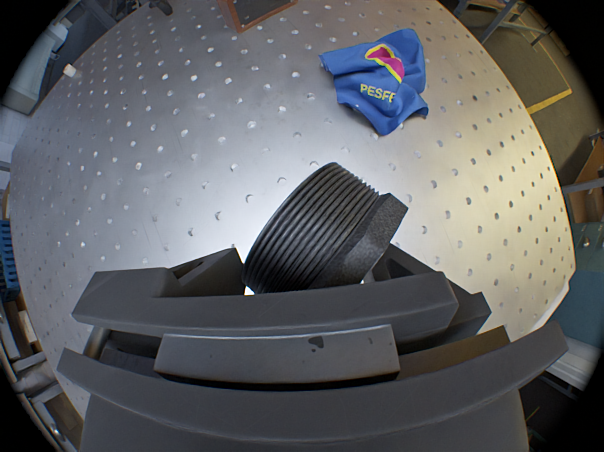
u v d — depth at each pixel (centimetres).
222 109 34.3
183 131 34.8
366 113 31.3
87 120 35.8
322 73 33.9
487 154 32.6
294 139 33.8
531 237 31.9
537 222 31.8
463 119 32.8
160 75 35.1
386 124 32.8
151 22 35.9
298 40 34.1
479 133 32.7
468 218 32.6
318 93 33.8
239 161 34.0
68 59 119.1
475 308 5.4
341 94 33.3
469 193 32.6
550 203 31.6
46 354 35.8
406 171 33.1
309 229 7.5
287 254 7.6
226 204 34.0
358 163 33.4
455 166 32.8
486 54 32.7
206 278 6.8
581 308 49.5
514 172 32.2
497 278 32.1
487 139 32.6
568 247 31.6
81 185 35.4
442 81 34.1
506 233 32.2
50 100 37.2
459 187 32.7
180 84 34.8
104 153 35.2
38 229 36.1
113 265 34.7
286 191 33.7
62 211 35.6
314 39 34.0
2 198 64.1
